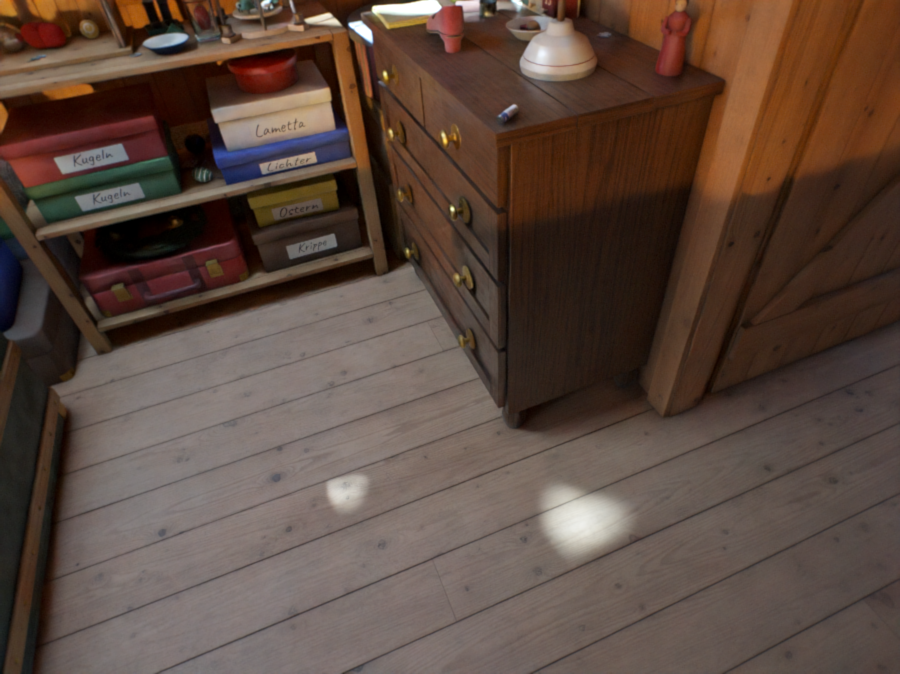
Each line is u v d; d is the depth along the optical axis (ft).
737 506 4.249
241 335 5.938
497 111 3.102
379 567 4.061
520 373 4.323
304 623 3.814
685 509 4.254
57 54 4.633
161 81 7.633
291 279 6.125
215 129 5.617
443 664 3.585
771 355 4.980
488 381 4.588
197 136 5.760
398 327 5.895
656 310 4.478
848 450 4.544
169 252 5.582
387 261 6.746
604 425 4.851
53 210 4.966
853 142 3.578
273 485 4.604
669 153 3.497
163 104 7.812
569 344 4.328
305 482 4.608
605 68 3.481
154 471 4.765
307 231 5.999
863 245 4.405
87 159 4.804
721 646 3.573
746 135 3.179
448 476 4.572
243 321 6.099
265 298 6.363
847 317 4.944
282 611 3.876
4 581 3.636
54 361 5.406
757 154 3.249
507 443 4.772
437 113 3.781
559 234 3.574
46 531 4.288
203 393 5.374
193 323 6.119
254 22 4.981
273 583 4.020
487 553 4.092
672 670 3.492
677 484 4.408
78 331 6.052
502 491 4.448
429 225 4.950
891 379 5.041
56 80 4.286
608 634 3.659
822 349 5.295
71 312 5.429
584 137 3.182
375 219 6.049
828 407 4.859
